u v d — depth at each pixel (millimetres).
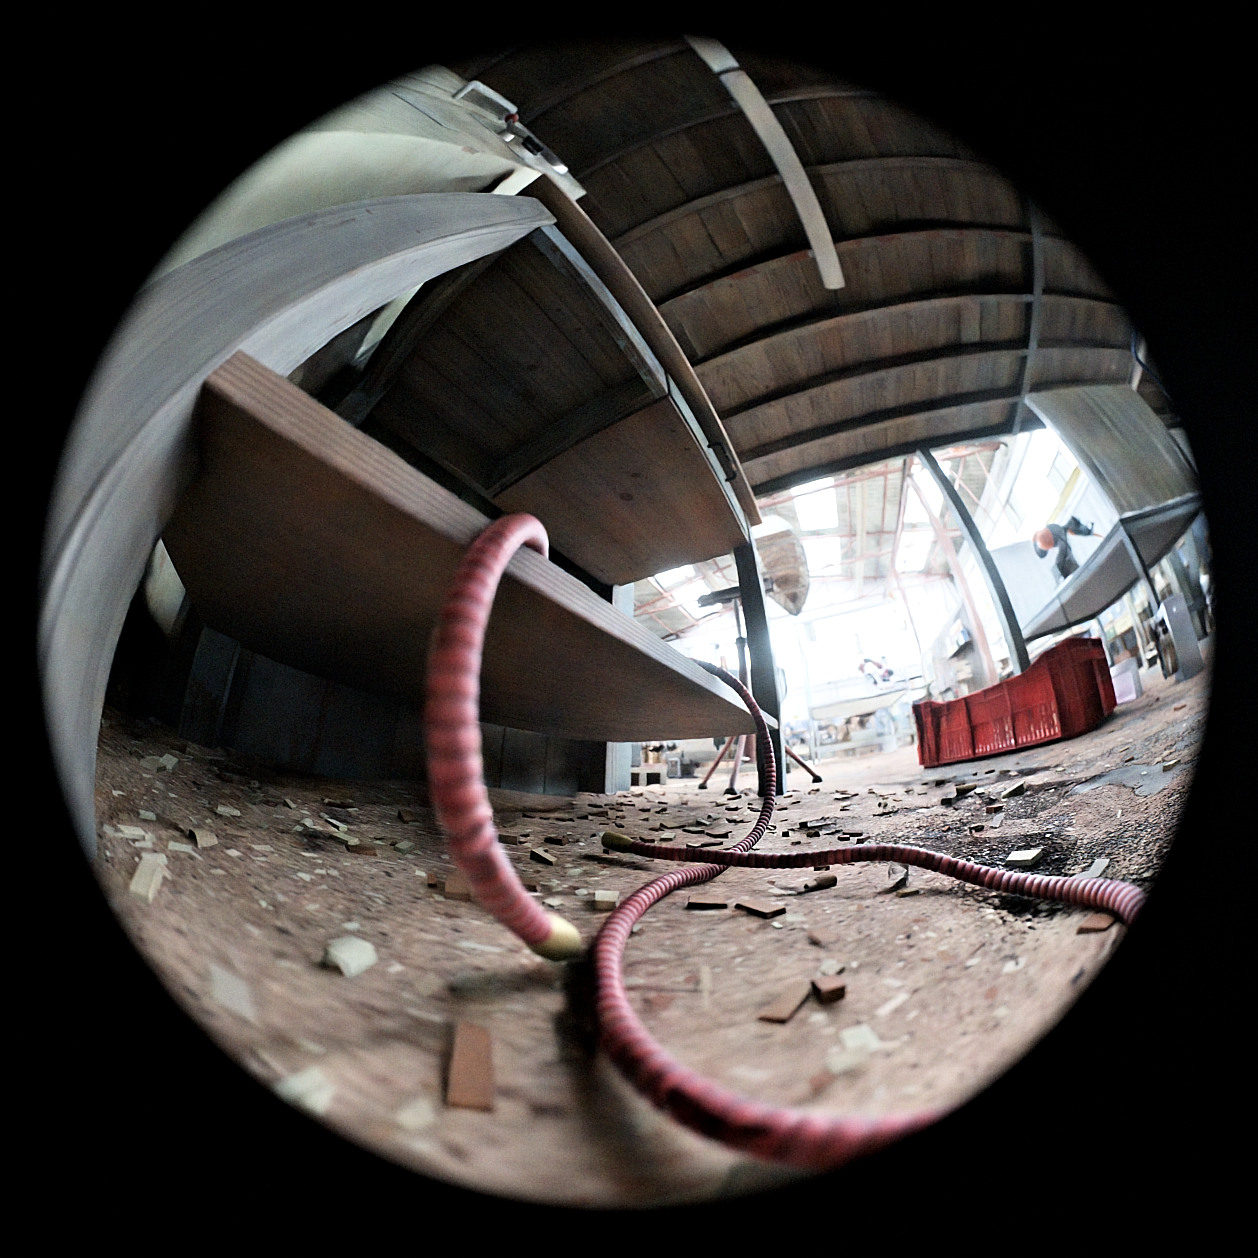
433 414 639
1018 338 751
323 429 72
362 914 77
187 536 85
